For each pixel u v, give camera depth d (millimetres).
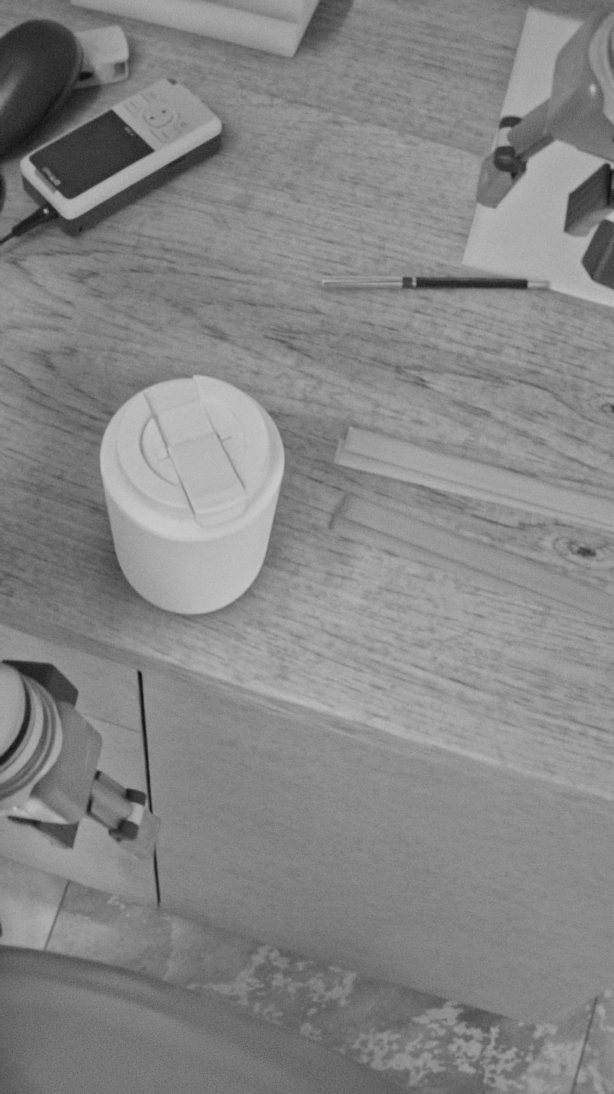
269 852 1114
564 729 753
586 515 807
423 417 827
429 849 981
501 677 763
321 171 900
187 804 1061
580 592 786
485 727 750
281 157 903
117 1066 590
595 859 898
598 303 874
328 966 1549
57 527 779
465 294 868
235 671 752
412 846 986
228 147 903
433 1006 1539
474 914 1103
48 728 687
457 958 1259
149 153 858
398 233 884
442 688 757
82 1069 588
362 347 845
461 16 975
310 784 929
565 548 799
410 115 928
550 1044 1529
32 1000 602
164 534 658
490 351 851
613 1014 1548
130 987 615
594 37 604
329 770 893
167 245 865
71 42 867
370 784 893
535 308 868
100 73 907
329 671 756
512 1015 1428
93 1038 595
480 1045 1523
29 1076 583
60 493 787
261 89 927
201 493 648
